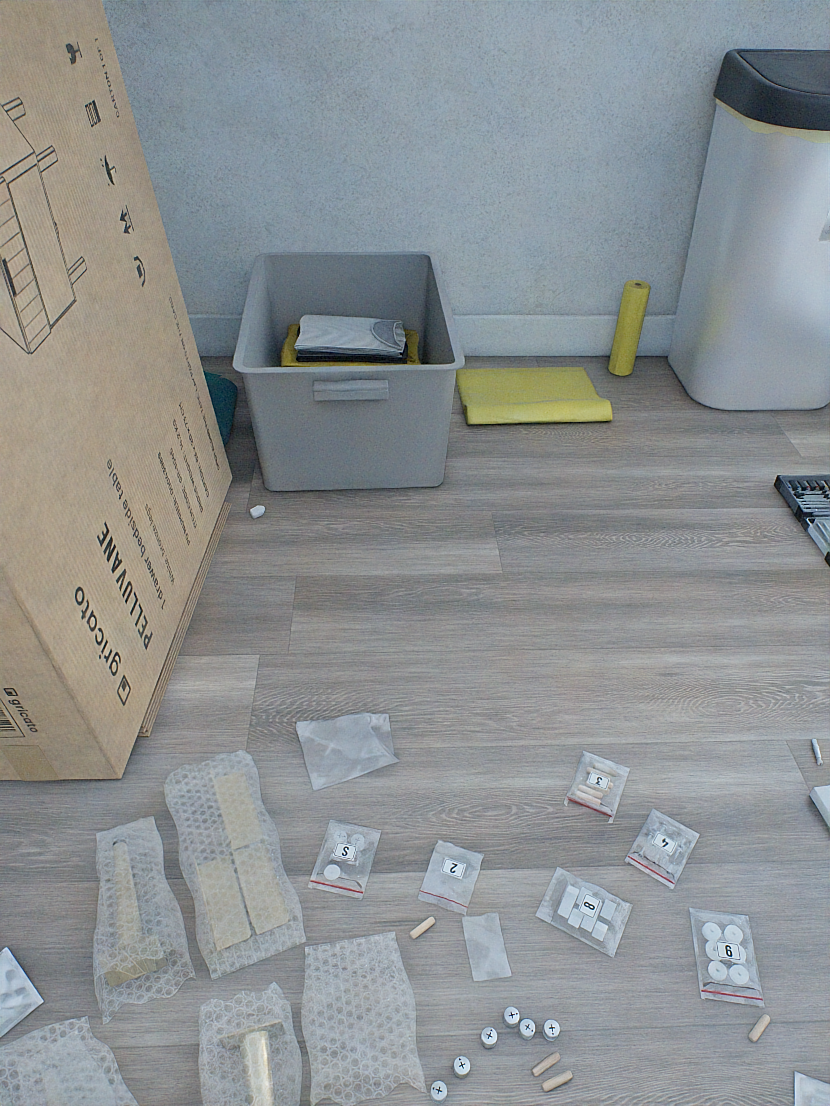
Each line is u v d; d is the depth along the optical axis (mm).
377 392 1266
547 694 1083
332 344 1552
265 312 1593
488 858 900
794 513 1406
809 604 1229
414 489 1438
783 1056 754
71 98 879
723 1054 754
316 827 925
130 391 1007
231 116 1511
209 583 1238
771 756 1013
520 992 793
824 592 1250
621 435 1593
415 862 895
